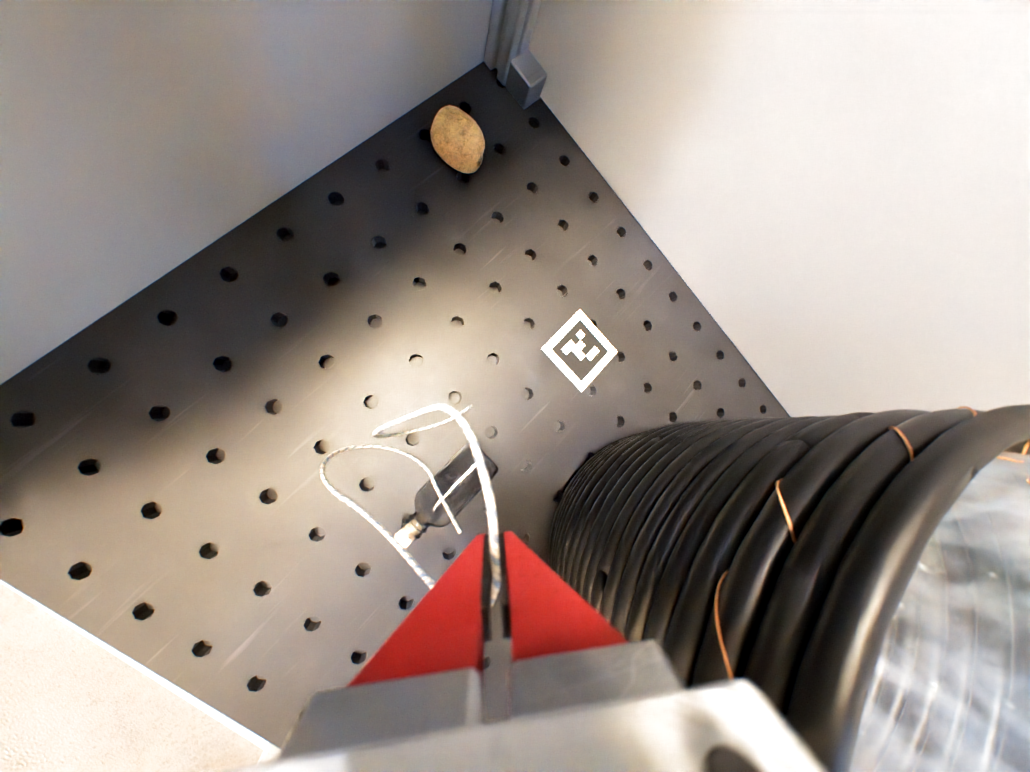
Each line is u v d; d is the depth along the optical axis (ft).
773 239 0.961
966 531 0.680
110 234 0.653
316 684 0.869
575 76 1.007
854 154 0.723
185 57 0.539
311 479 0.885
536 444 1.081
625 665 0.180
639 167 1.079
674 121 0.913
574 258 1.152
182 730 2.375
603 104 1.011
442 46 0.910
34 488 0.726
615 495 0.714
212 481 0.821
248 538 0.838
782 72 0.707
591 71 0.965
